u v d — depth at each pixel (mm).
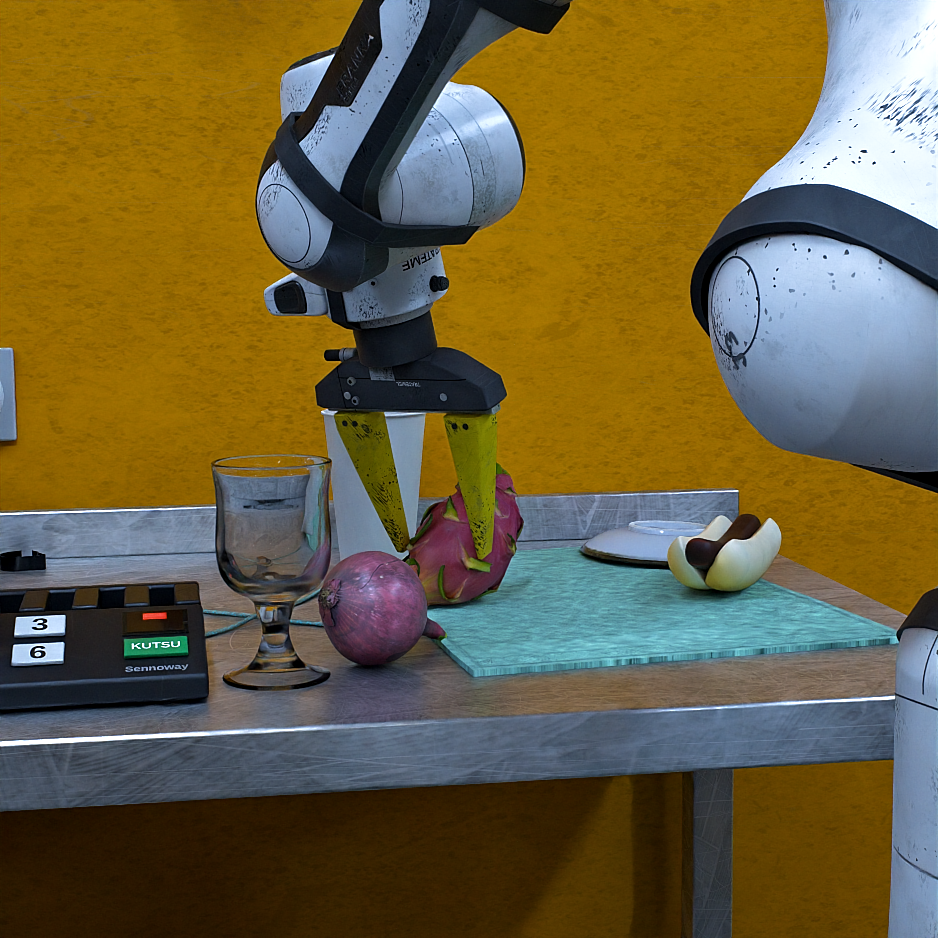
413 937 1604
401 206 978
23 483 1497
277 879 1576
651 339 1572
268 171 985
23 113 1460
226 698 988
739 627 1150
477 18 868
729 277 517
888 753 982
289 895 1580
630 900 1634
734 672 1039
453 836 1598
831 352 488
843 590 1301
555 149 1537
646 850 1631
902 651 577
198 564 1449
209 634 1156
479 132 1018
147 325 1498
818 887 1664
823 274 487
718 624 1160
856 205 486
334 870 1584
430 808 1592
